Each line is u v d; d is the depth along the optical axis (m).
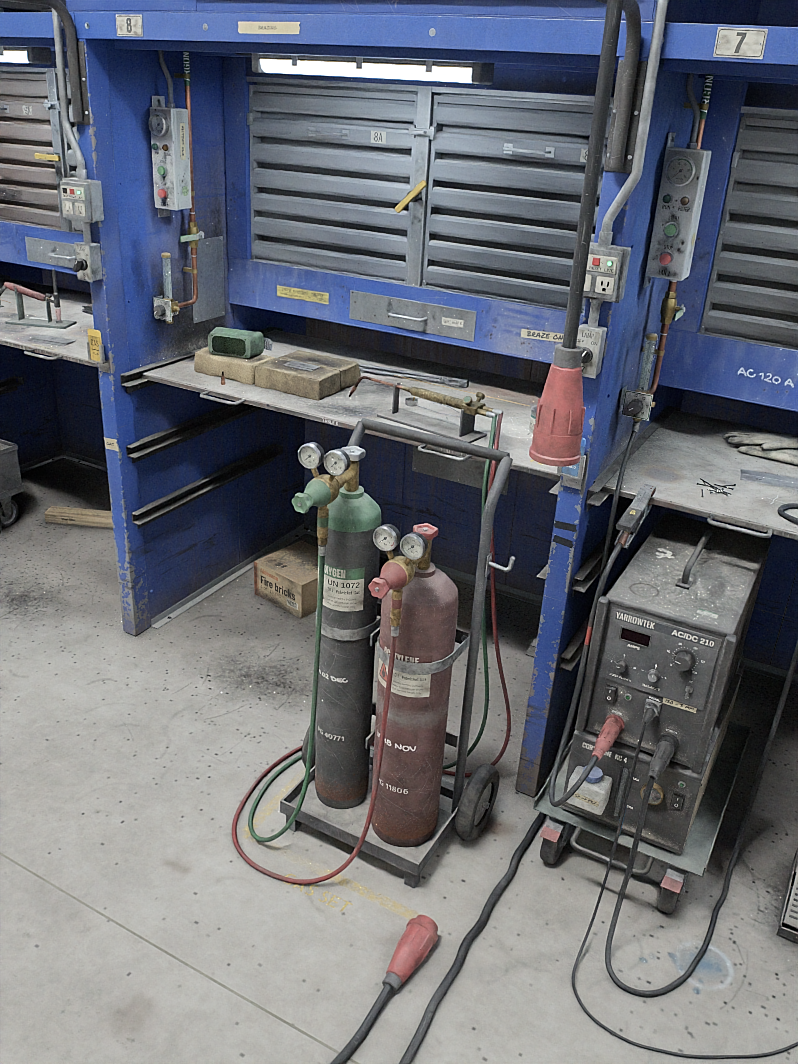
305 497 1.803
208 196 2.832
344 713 2.176
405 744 2.064
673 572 2.052
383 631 1.985
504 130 2.444
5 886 2.110
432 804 2.182
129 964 1.944
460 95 2.470
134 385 2.714
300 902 2.121
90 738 2.602
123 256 2.588
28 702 2.733
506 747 2.542
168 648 3.034
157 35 2.160
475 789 2.233
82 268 2.491
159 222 2.677
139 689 2.823
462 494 3.432
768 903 2.187
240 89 2.725
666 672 1.933
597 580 2.469
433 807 2.192
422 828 2.194
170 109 2.478
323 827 2.240
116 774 2.475
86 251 2.477
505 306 2.571
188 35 2.119
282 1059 1.771
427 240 2.629
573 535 2.117
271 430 3.481
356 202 2.741
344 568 1.997
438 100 2.460
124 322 2.655
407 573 1.818
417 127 2.505
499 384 2.842
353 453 1.929
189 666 2.948
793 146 2.090
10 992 1.865
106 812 2.345
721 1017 1.902
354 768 2.262
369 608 2.071
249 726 2.692
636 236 1.915
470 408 2.324
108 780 2.452
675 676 1.926
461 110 2.440
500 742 2.688
